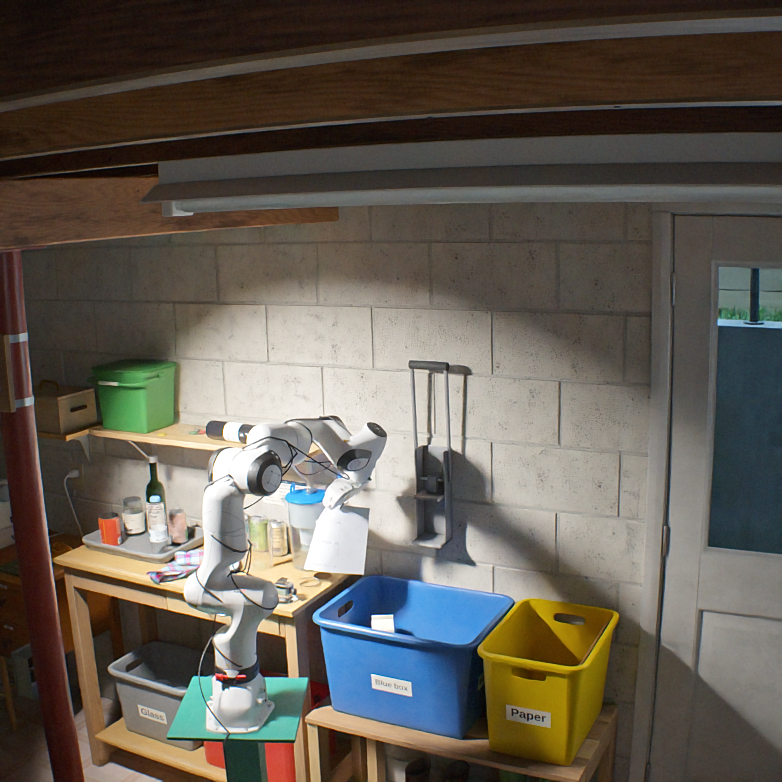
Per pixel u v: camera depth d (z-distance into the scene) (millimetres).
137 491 3620
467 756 2615
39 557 2001
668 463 2658
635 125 1228
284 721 2451
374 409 3068
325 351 3113
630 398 2675
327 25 520
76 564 3195
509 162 1305
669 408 2627
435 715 2713
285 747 3023
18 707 3847
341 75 967
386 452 3077
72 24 606
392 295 2966
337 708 2882
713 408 2580
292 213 2758
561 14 459
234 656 2446
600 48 841
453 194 1363
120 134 1116
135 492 3627
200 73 586
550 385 2780
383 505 3118
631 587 2772
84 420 3560
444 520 2958
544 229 2703
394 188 1339
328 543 2963
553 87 869
